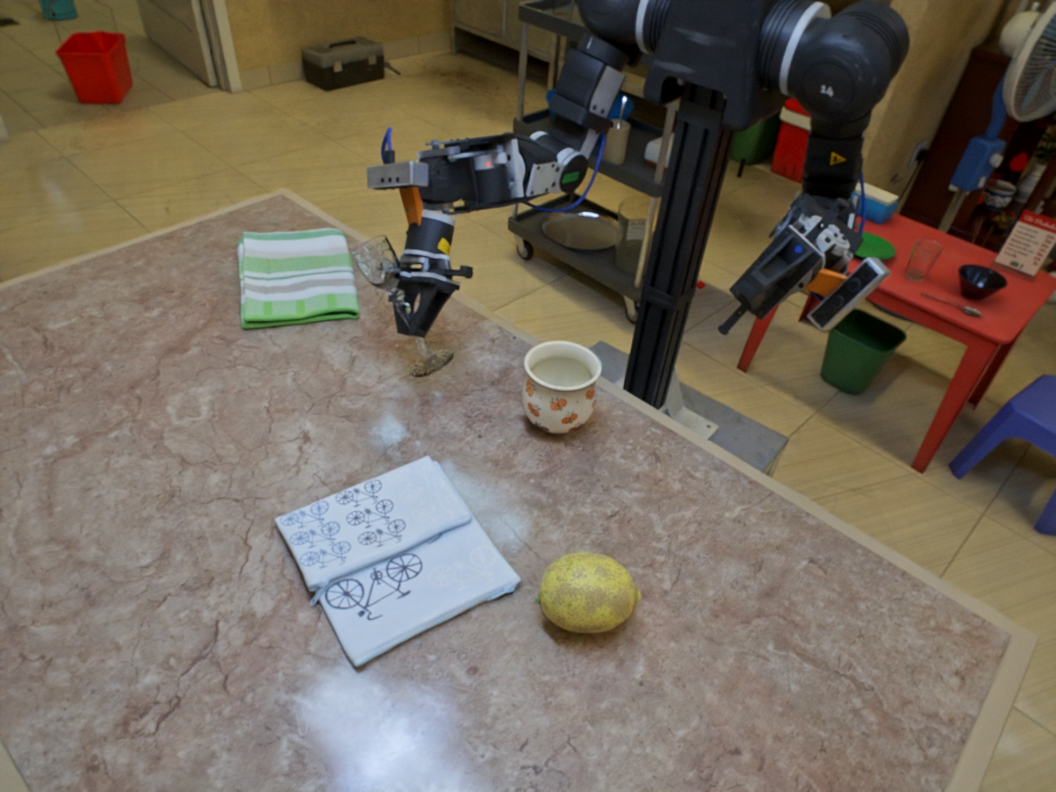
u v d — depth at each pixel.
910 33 2.038
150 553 0.727
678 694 0.653
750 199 3.210
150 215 2.758
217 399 0.900
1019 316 1.768
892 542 1.805
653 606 0.720
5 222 2.650
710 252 2.831
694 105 0.918
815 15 0.794
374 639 0.661
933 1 1.998
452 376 0.963
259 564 0.726
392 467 0.835
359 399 0.917
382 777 0.584
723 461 0.878
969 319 1.743
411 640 0.675
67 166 3.010
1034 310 1.794
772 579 0.754
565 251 2.463
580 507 0.809
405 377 0.955
